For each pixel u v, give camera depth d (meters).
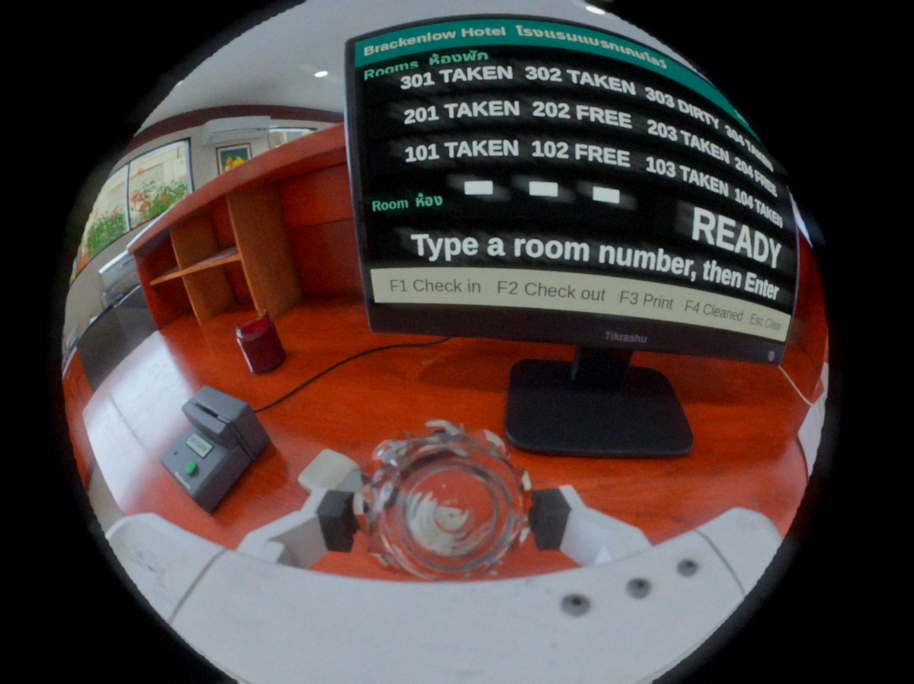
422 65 0.161
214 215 0.595
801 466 0.135
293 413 0.341
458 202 0.221
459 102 0.176
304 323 0.552
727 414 0.263
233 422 0.248
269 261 0.554
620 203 0.187
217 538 0.194
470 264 0.246
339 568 0.188
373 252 0.260
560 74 0.143
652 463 0.238
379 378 0.389
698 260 0.186
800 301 0.317
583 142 0.171
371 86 0.177
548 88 0.153
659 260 0.199
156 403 0.366
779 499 0.133
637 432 0.260
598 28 0.096
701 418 0.269
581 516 0.079
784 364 0.308
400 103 0.183
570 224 0.208
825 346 0.179
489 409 0.328
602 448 0.252
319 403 0.355
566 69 0.138
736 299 0.186
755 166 0.106
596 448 0.253
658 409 0.280
